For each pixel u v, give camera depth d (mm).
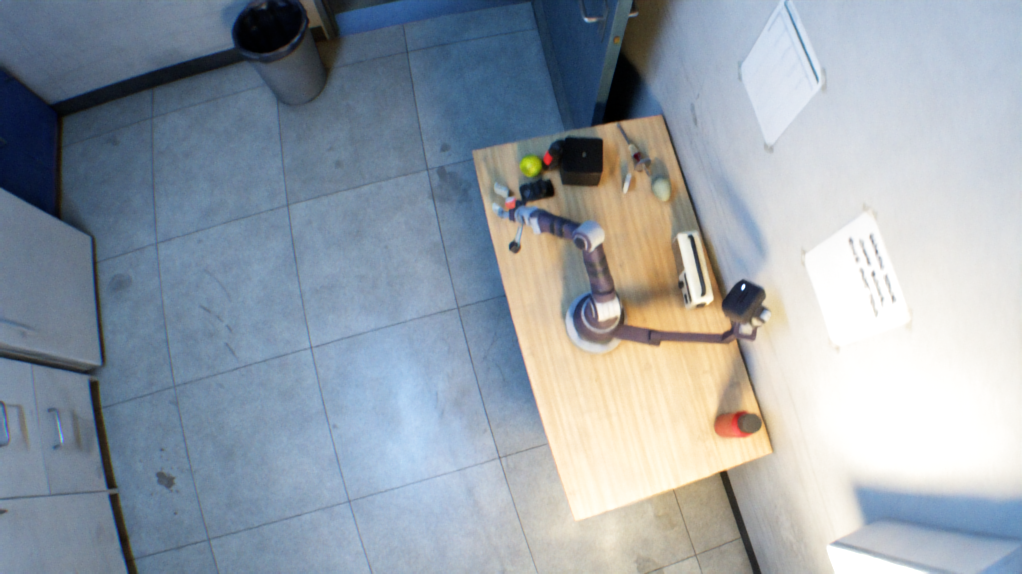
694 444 1733
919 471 1144
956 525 1068
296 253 2135
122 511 1713
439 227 2333
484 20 2572
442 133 2412
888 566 1029
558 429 1632
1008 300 830
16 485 1202
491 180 1719
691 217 1878
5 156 1475
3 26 1348
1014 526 918
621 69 2273
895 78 920
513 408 2278
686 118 1785
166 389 1868
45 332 1459
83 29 1578
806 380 1507
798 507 1770
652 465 1685
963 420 987
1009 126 743
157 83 2037
